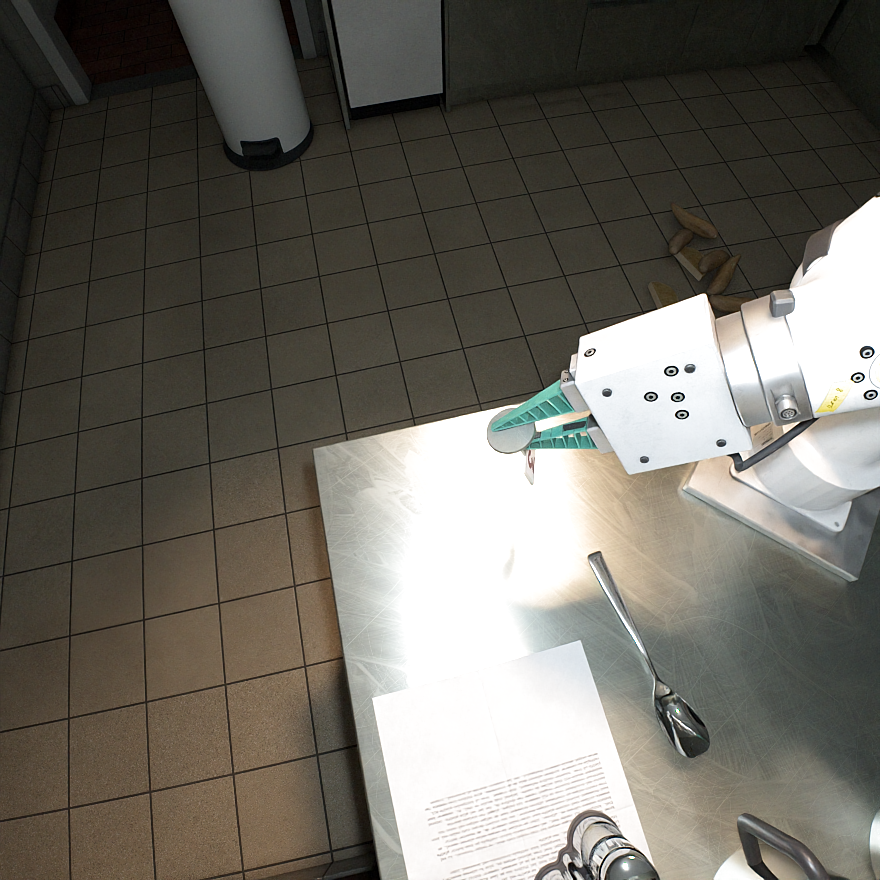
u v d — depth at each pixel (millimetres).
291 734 1227
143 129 2139
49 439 1556
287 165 2017
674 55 2084
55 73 2103
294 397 1596
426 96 2098
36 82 2112
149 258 1840
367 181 1969
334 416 1568
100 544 1421
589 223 1862
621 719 489
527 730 487
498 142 2046
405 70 1927
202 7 1518
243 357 1659
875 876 429
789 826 448
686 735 472
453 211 1896
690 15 1943
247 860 1122
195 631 1326
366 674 511
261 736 1226
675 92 2167
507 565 551
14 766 1198
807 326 271
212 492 1478
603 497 579
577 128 2075
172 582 1377
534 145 2036
